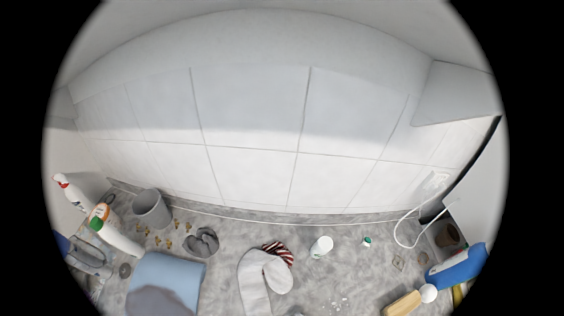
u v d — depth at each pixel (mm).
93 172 348
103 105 205
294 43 158
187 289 229
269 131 248
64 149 195
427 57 126
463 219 221
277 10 129
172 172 341
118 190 445
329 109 214
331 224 443
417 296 173
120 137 271
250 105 219
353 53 156
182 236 365
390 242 368
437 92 134
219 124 243
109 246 249
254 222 444
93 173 348
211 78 190
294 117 228
